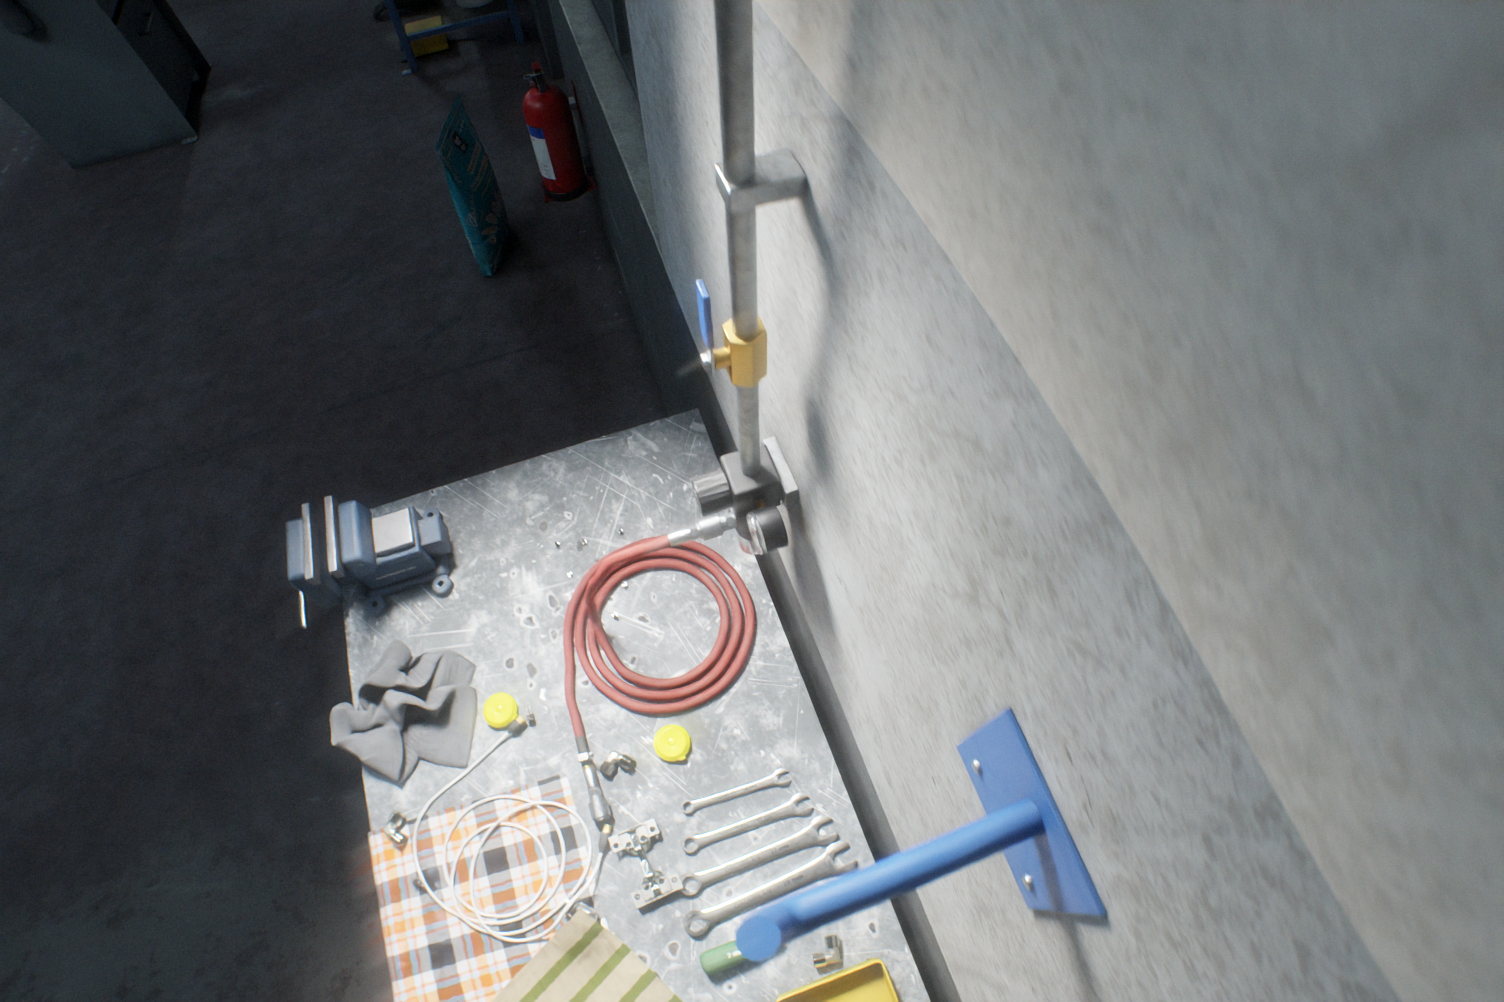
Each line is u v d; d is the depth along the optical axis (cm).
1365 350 14.2
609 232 248.6
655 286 153.6
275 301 261.6
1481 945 15.1
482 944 85.4
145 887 162.6
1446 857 15.3
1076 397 25.7
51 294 266.8
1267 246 15.8
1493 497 12.4
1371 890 17.7
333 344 250.1
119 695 186.6
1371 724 16.5
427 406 236.1
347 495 219.6
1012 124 23.8
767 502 79.4
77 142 300.7
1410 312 13.0
